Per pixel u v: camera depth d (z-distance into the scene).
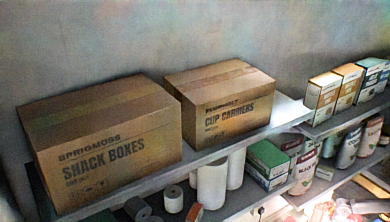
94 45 0.919
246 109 1.032
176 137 0.914
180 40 1.071
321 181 1.719
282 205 2.087
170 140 0.905
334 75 1.370
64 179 0.759
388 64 1.567
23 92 0.872
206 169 1.151
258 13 1.205
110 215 0.993
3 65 0.815
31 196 1.035
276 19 1.271
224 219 1.210
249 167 1.392
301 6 1.315
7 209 0.728
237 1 1.125
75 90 0.950
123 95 0.891
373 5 1.597
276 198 1.994
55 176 0.741
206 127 0.976
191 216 1.160
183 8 1.021
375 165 2.307
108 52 0.952
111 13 0.903
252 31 1.230
